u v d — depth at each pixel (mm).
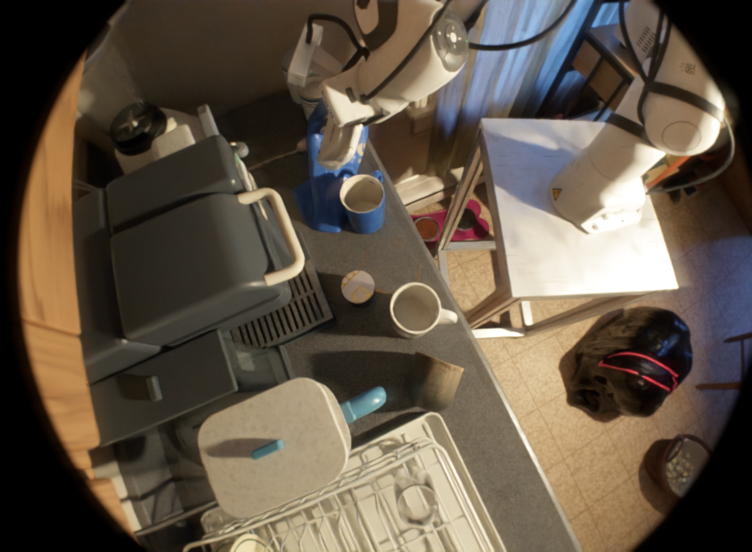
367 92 434
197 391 331
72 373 125
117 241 314
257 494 300
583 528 1221
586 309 940
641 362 1111
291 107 777
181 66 636
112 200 339
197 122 681
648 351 1131
